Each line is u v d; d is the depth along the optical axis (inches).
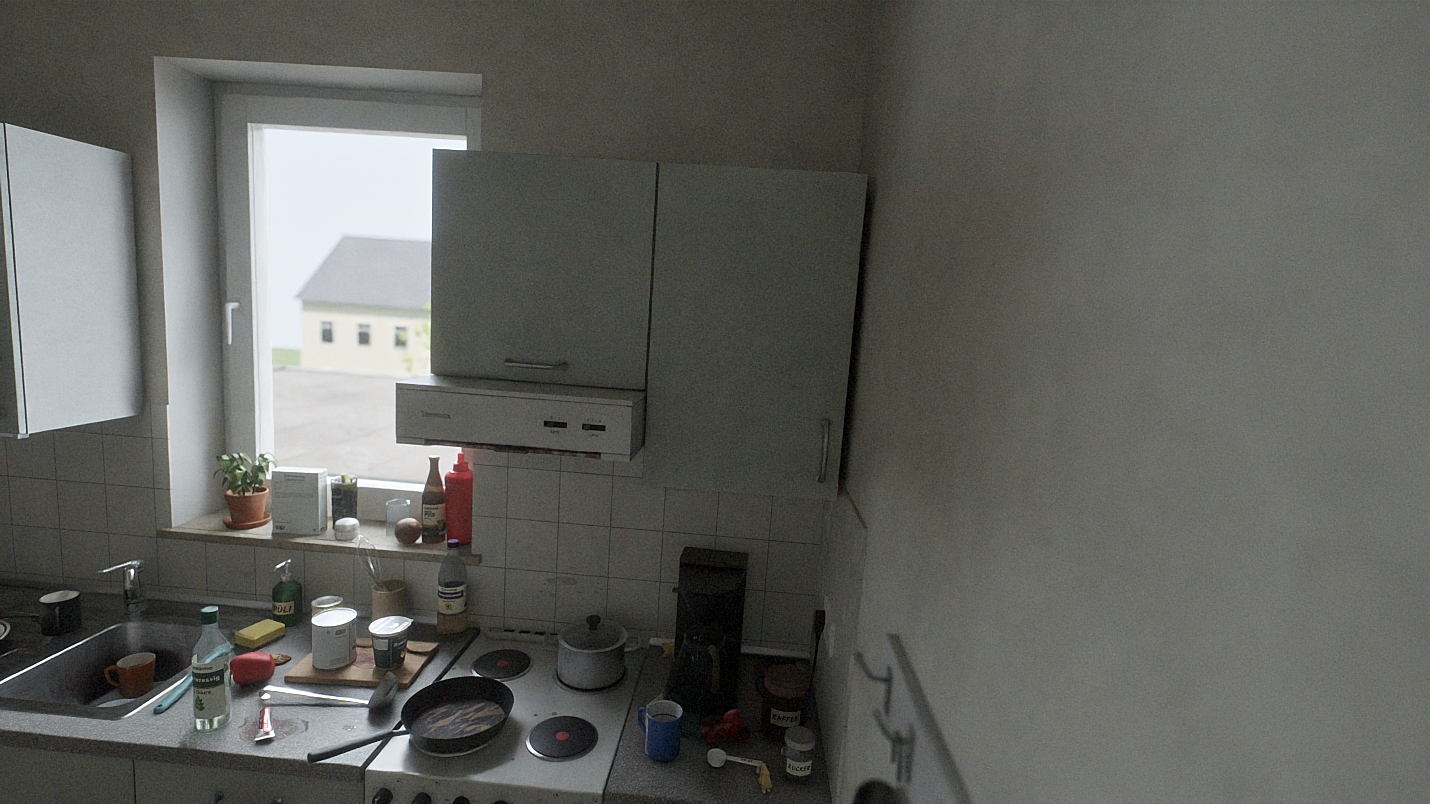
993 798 23.25
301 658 68.76
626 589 75.88
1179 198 15.43
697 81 68.45
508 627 77.29
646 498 74.33
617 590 75.96
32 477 78.00
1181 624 14.26
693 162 69.54
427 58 69.59
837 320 57.76
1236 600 12.76
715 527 74.34
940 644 30.33
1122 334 17.37
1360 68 10.94
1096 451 18.21
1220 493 13.40
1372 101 10.68
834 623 58.84
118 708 58.91
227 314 79.52
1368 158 10.67
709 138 69.14
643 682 68.71
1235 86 13.85
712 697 64.19
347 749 52.37
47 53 71.65
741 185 56.69
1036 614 21.04
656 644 76.20
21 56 71.84
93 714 57.80
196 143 77.23
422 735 58.10
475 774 54.59
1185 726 13.90
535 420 54.31
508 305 59.13
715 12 67.48
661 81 68.64
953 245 32.99
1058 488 20.22
